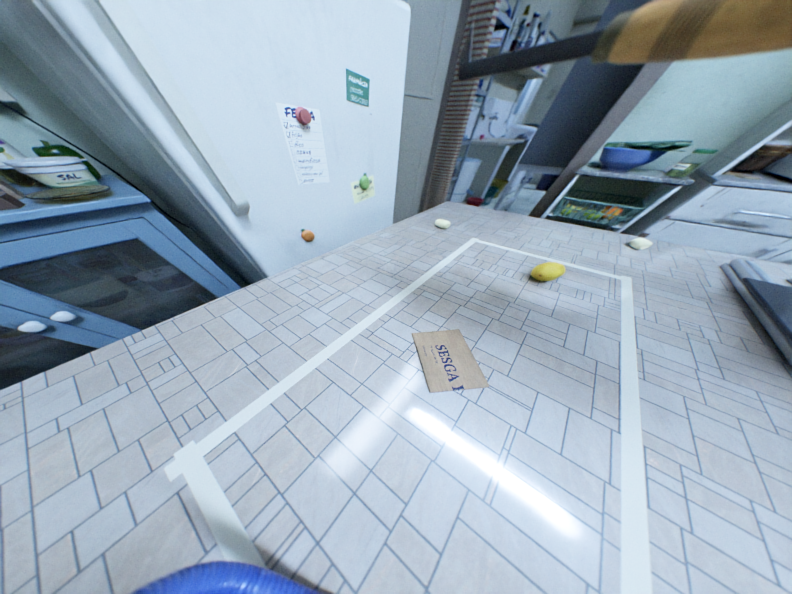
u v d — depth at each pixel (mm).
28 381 249
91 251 682
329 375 261
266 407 230
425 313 348
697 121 817
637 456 200
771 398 246
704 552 156
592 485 184
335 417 223
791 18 74
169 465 190
